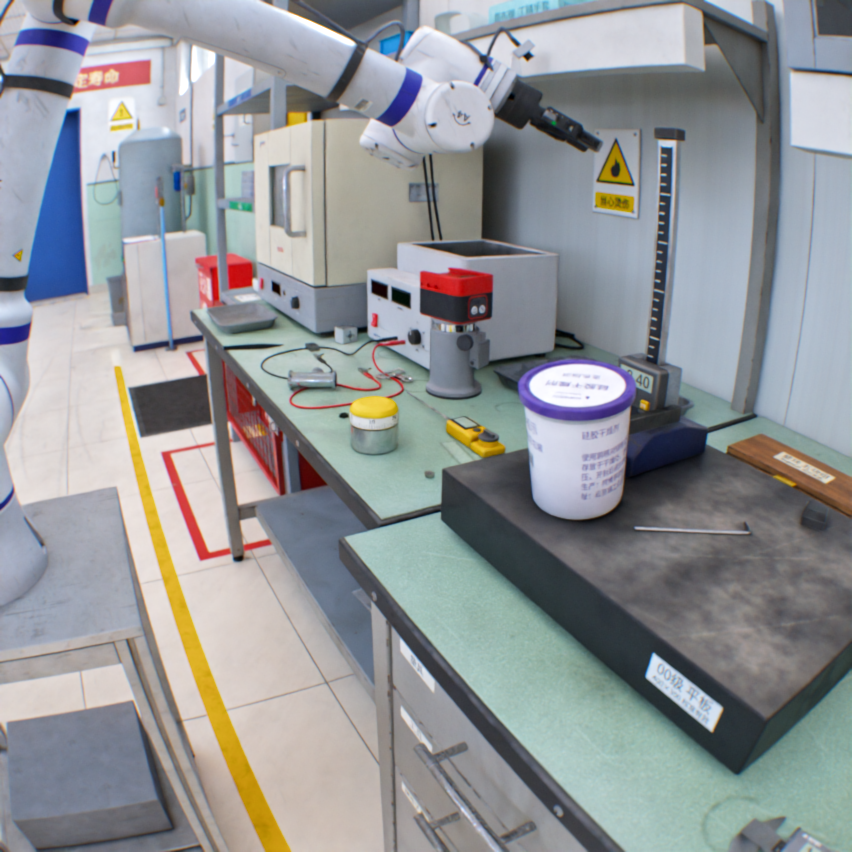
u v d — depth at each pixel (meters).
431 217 1.330
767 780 0.342
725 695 0.347
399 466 0.804
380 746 0.785
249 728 1.318
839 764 0.337
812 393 0.880
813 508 0.529
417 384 1.086
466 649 0.499
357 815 1.109
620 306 1.245
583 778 0.370
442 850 0.546
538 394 0.518
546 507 0.554
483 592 0.570
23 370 0.832
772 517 0.536
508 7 1.000
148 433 2.832
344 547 0.644
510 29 0.947
